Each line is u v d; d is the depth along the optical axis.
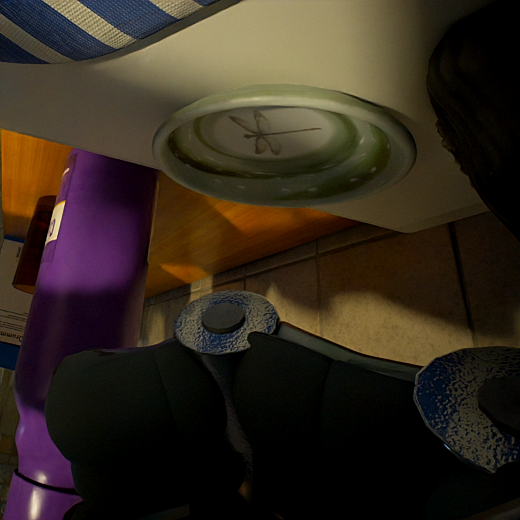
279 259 0.513
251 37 0.151
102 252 0.305
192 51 0.164
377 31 0.138
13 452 1.498
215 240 0.519
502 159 0.115
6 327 0.658
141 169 0.339
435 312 0.306
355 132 0.170
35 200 0.526
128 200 0.325
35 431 0.278
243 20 0.145
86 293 0.292
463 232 0.301
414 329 0.319
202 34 0.155
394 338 0.334
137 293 0.307
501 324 0.263
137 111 0.208
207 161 0.212
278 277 0.506
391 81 0.156
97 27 0.151
